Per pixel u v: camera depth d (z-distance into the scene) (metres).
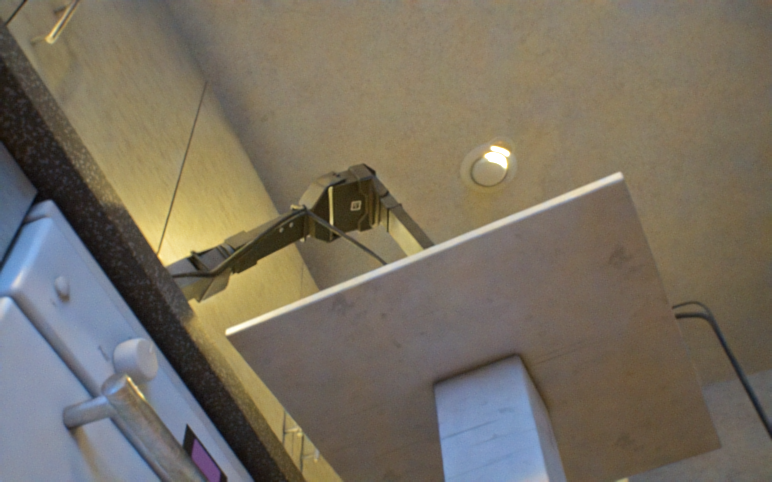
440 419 0.890
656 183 2.576
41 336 0.643
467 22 2.252
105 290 0.759
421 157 2.494
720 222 2.671
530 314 0.879
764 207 2.642
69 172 0.718
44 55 1.325
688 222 2.667
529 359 0.918
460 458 0.841
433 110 2.404
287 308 0.870
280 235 1.189
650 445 1.009
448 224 2.642
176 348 0.842
